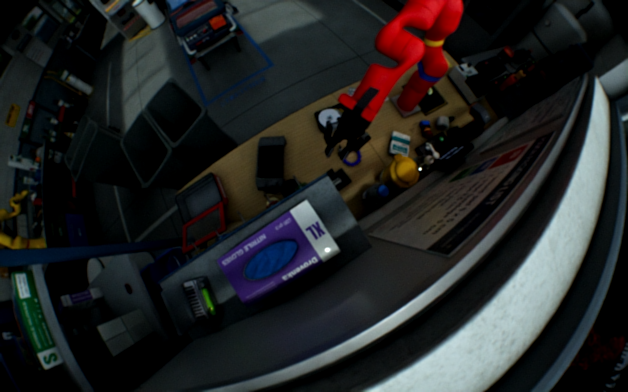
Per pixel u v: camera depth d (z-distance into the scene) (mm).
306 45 1814
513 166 239
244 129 1729
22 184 708
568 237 105
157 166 1075
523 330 100
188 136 854
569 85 267
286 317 302
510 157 284
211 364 228
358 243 430
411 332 161
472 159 572
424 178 706
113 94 1935
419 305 150
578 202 107
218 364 220
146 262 1502
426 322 160
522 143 300
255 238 374
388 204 701
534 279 104
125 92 1911
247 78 1792
